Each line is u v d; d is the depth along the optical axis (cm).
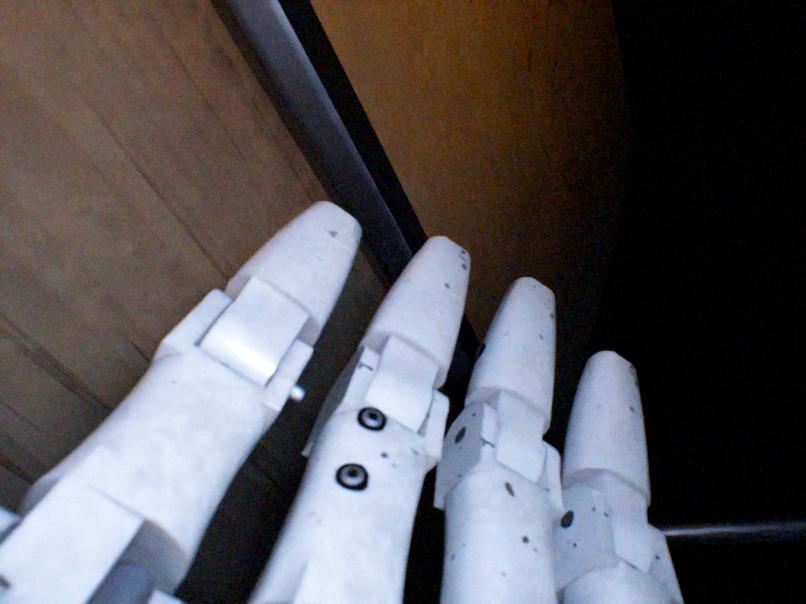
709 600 227.8
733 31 226.4
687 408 298.8
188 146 15.4
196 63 15.7
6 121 11.7
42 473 12.2
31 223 12.1
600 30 53.9
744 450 270.9
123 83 13.9
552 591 6.3
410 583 24.7
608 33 56.6
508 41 34.6
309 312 7.3
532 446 8.2
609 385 10.0
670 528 50.0
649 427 299.8
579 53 47.7
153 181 14.5
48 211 12.4
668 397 308.1
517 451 8.0
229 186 16.6
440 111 27.3
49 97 12.4
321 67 16.6
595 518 7.8
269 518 17.8
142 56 14.3
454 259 9.9
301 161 19.2
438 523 26.8
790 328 308.3
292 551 5.0
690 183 231.4
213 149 16.1
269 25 15.5
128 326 13.9
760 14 218.7
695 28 230.9
